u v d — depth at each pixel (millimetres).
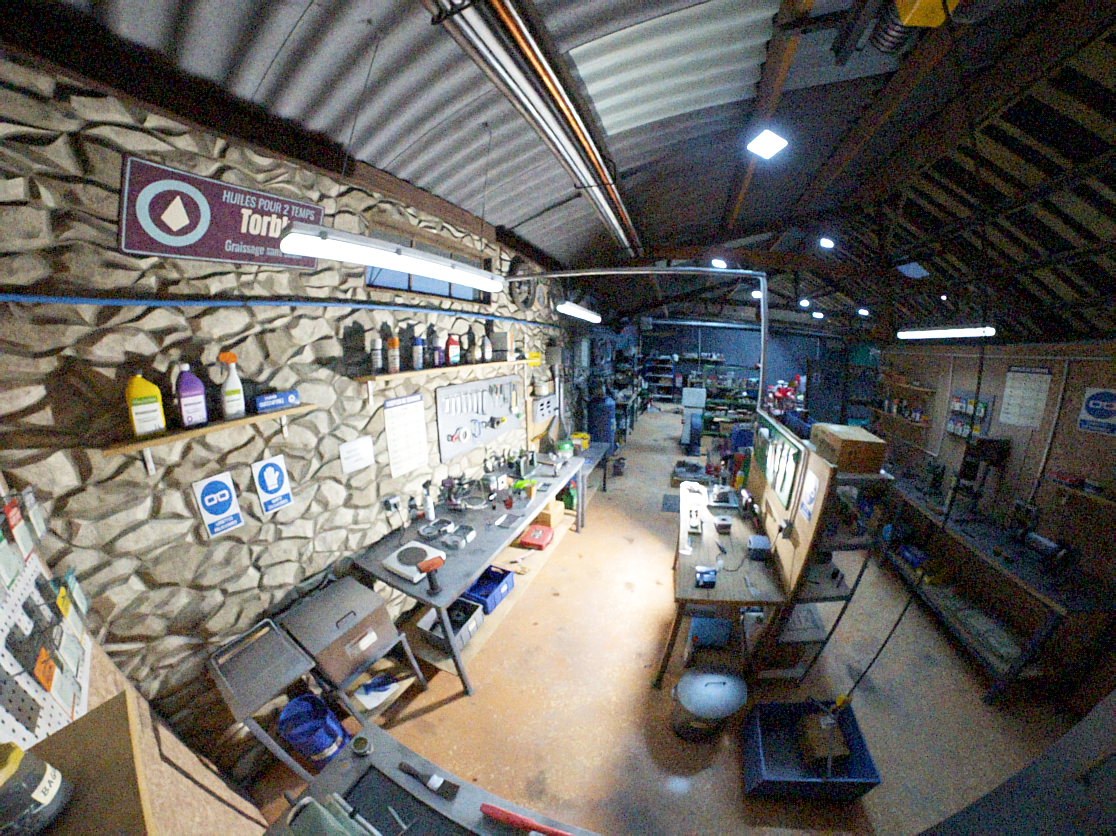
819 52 876
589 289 4405
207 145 518
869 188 2520
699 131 1760
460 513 2237
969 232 1973
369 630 1149
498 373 3093
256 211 806
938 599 1262
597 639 2040
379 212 1507
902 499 1994
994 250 1848
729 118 1615
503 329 3112
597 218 3137
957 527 1254
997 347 1215
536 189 2261
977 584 1157
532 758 1057
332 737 798
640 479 5206
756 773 729
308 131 833
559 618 2278
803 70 1007
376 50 591
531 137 1628
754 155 1900
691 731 1073
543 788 879
